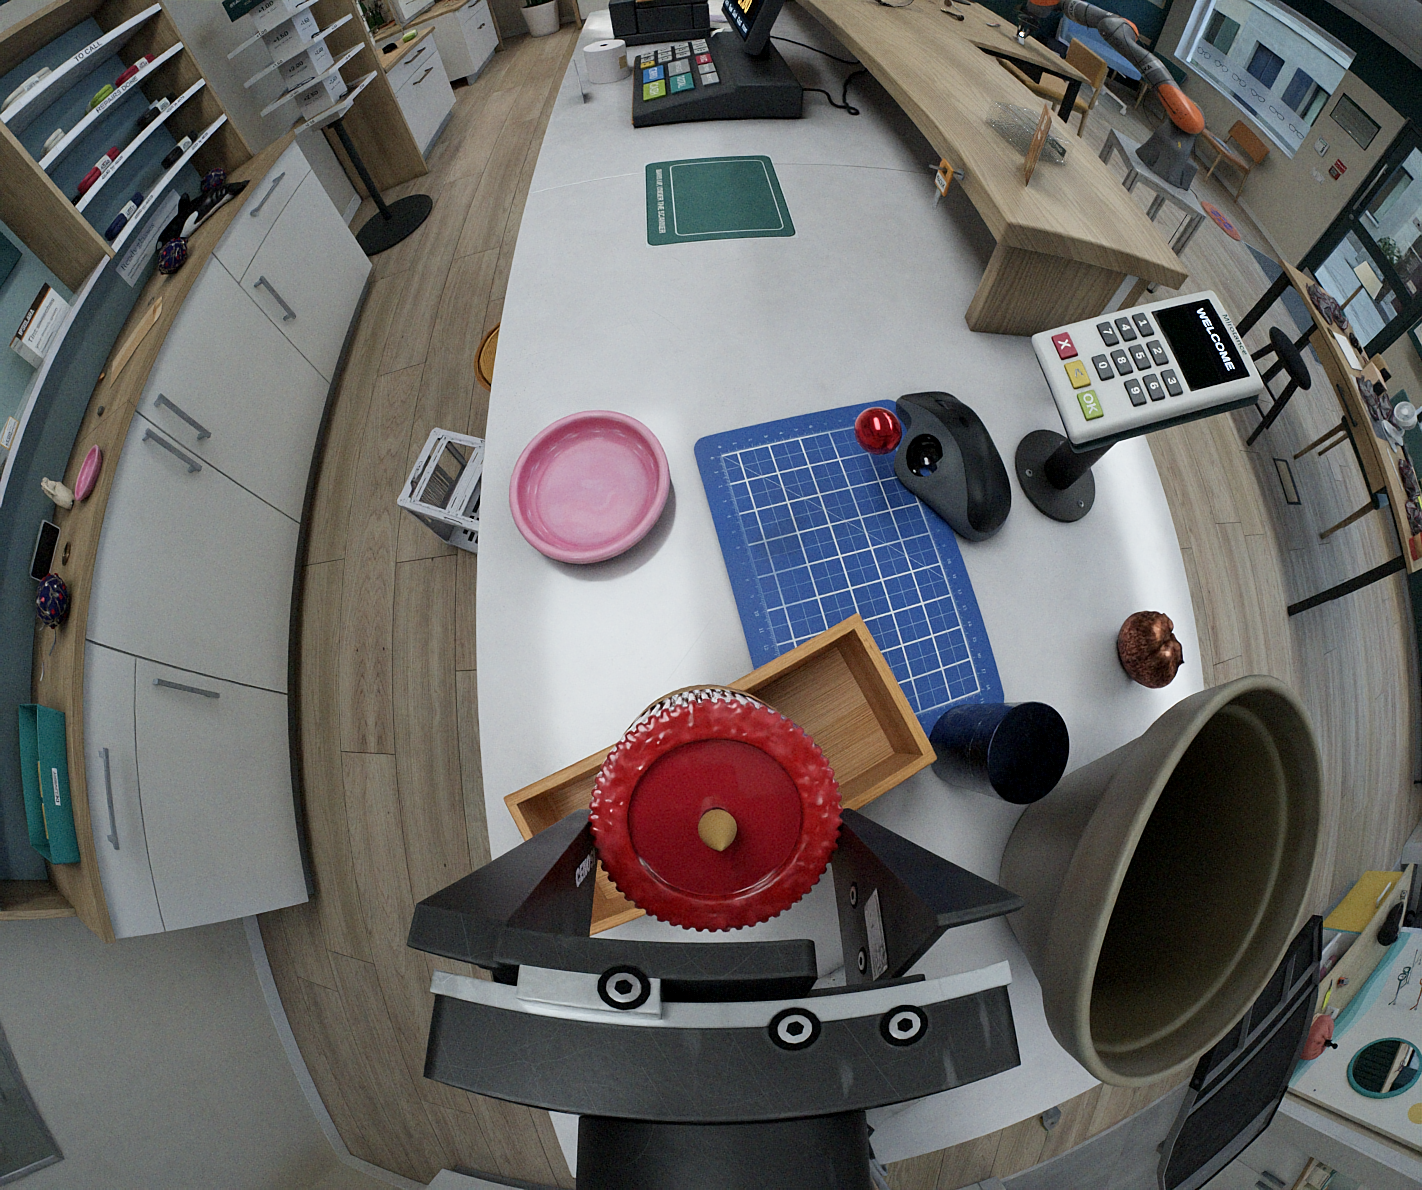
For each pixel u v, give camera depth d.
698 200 0.547
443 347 1.627
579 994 0.070
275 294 1.080
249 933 1.090
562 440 0.453
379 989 1.122
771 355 0.484
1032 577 0.424
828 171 0.561
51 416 0.515
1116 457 0.449
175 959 0.701
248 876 0.891
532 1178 0.916
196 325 0.808
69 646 0.478
